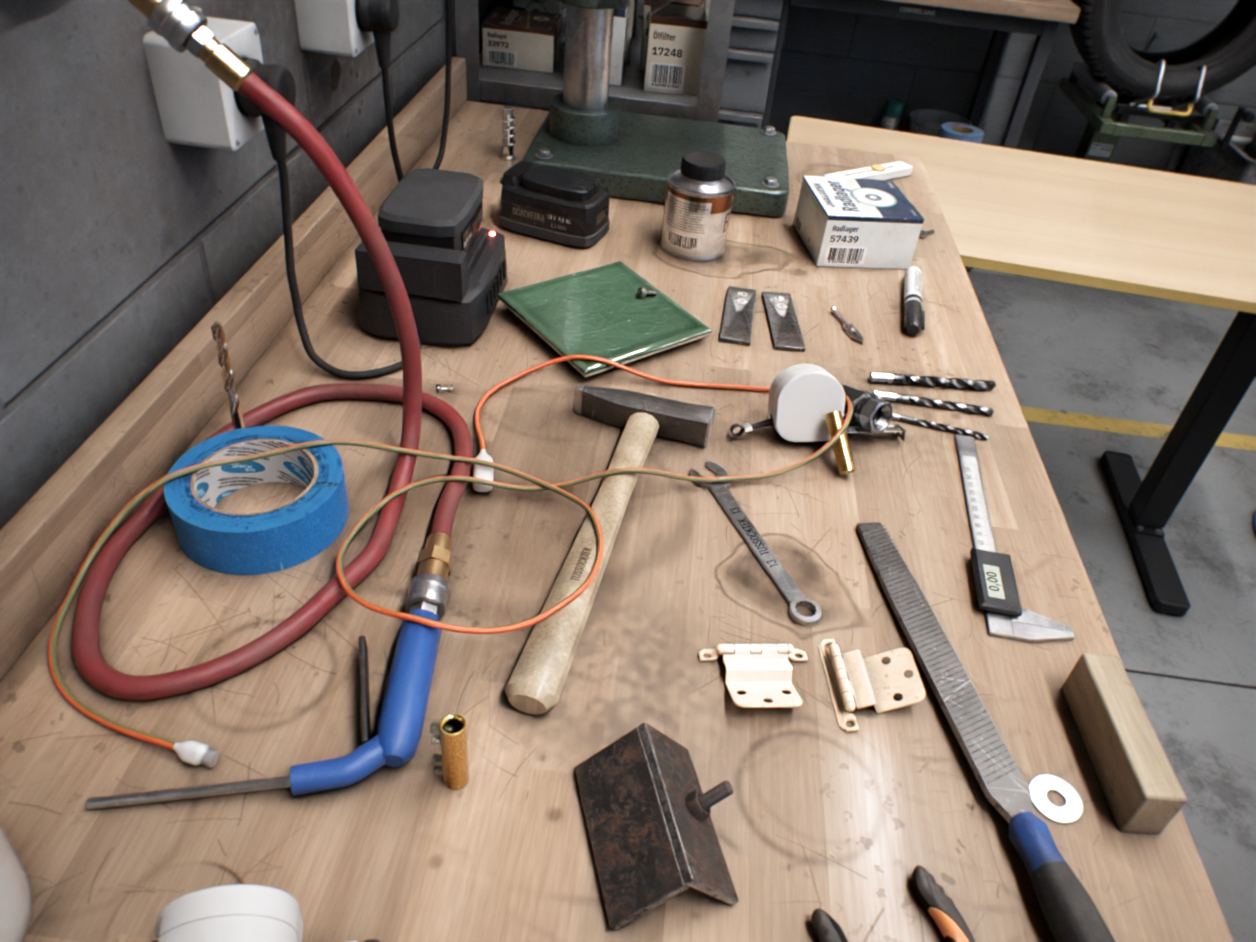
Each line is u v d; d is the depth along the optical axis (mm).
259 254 858
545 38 1419
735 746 535
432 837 476
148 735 498
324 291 898
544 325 848
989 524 708
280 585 599
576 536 661
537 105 1410
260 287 781
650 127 1249
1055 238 1615
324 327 847
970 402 848
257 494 665
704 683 569
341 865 460
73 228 594
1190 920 478
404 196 820
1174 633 1903
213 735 510
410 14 1189
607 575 633
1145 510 2076
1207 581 2038
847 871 482
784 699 550
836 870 482
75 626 544
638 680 566
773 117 3464
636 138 1211
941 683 572
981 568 656
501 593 612
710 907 460
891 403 835
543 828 485
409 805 488
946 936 453
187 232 730
